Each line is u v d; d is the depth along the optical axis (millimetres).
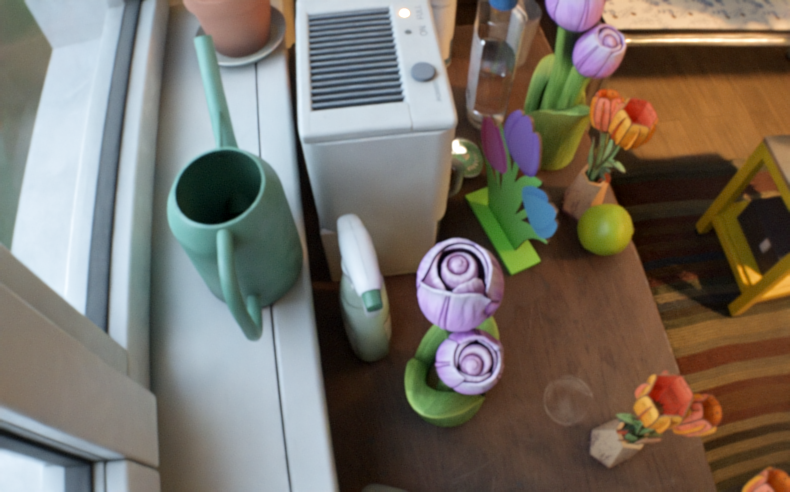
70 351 327
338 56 530
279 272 516
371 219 613
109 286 499
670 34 1125
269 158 633
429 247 685
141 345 504
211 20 632
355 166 528
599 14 604
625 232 710
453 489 625
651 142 1940
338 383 681
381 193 573
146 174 589
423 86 510
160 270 569
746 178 1467
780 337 1601
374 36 545
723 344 1594
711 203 1821
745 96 2063
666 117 1996
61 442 327
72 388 321
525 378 685
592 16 600
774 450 1444
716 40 1150
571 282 743
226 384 516
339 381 682
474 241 770
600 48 613
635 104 611
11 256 309
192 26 737
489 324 583
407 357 696
